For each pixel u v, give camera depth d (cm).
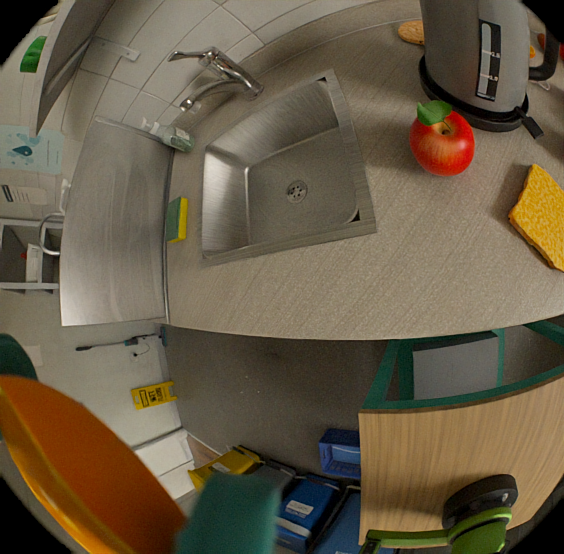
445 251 20.5
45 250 58.0
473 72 9.9
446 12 5.2
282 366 139.4
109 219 40.8
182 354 211.8
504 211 16.0
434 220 21.2
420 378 72.4
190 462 215.6
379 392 35.5
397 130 23.0
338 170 42.7
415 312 22.3
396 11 16.6
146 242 50.1
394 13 17.3
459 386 62.4
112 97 30.5
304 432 128.1
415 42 18.2
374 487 26.3
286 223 49.6
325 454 107.3
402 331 23.0
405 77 21.2
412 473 23.1
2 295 67.9
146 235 50.2
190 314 46.1
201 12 17.7
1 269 42.6
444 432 21.9
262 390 148.7
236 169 54.1
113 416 154.2
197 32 22.6
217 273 40.7
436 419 23.1
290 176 49.3
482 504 9.8
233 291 38.1
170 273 51.9
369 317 25.3
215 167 48.0
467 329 18.7
